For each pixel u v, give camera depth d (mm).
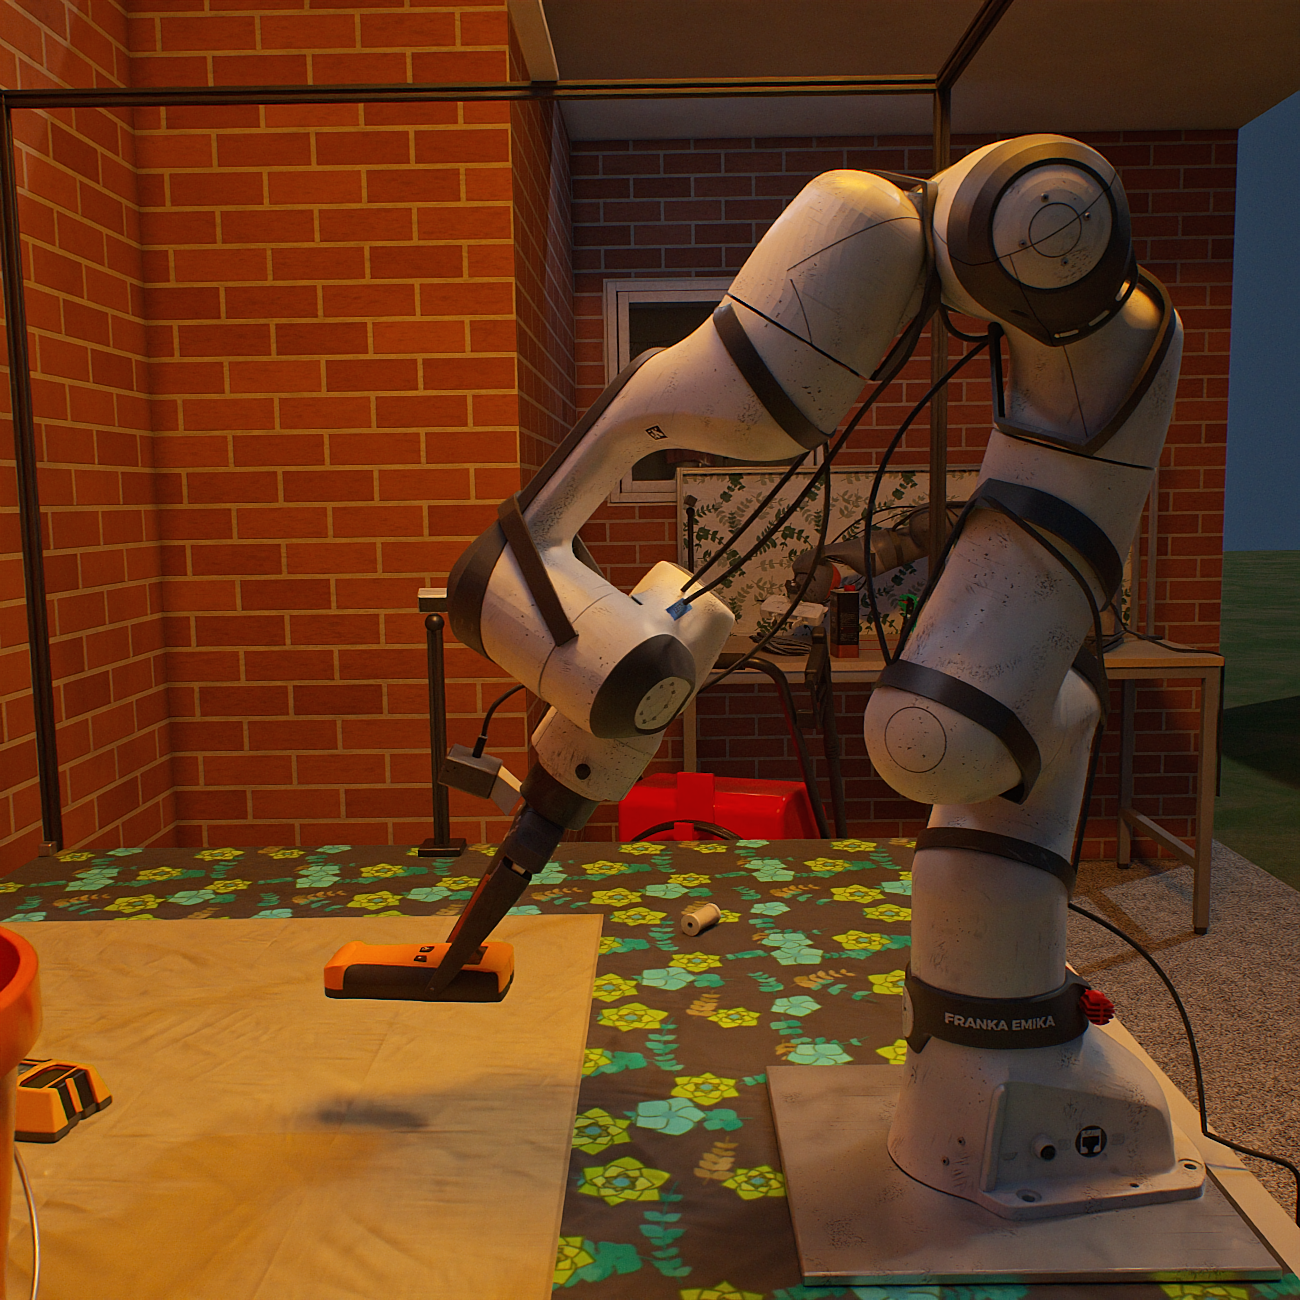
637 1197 933
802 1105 1049
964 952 905
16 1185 961
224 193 2633
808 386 818
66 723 2289
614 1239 881
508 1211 916
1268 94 3860
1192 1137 1014
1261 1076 2848
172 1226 903
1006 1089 892
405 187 2628
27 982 614
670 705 930
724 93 1753
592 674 876
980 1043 903
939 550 1830
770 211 4271
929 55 3471
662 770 4501
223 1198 939
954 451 4360
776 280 809
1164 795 4496
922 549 4055
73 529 2326
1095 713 952
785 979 1349
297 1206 926
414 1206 924
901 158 4247
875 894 1630
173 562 2724
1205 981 3402
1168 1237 857
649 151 4251
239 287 2655
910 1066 956
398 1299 817
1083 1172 912
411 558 2719
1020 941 897
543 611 891
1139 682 4449
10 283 1790
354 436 2690
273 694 2757
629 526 4400
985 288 763
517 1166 977
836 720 4474
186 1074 1143
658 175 4260
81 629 2352
